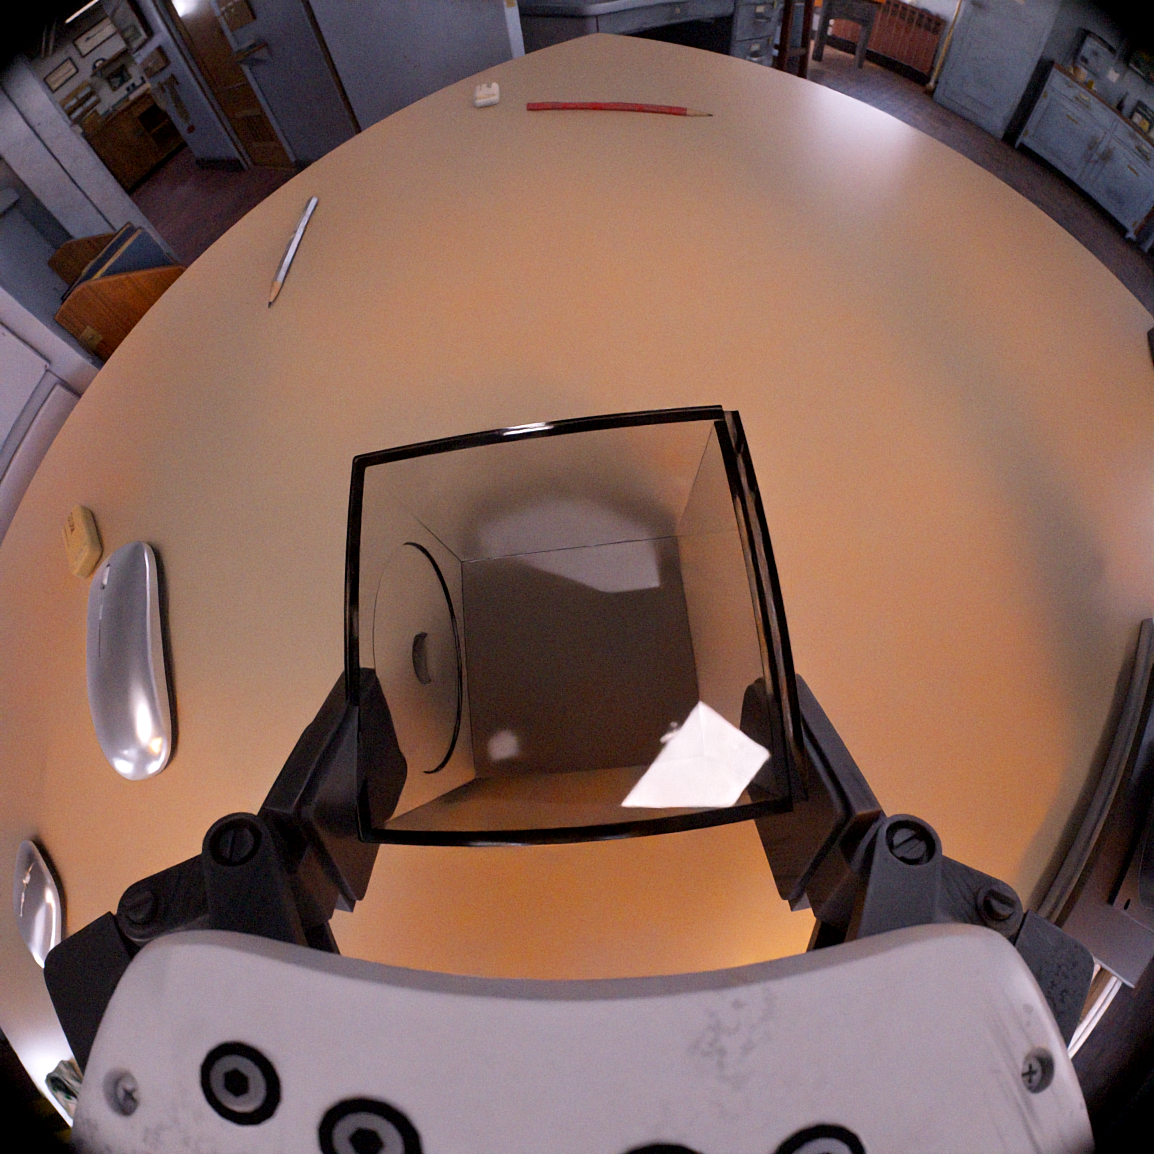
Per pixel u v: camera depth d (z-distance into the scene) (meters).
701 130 0.240
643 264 0.200
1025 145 1.532
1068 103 0.926
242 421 0.194
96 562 0.180
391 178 0.244
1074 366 0.176
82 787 0.150
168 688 0.155
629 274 0.198
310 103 1.072
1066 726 0.131
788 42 0.991
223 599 0.170
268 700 0.158
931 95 1.757
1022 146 1.560
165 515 0.185
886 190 0.218
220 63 0.930
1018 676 0.140
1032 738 0.133
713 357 0.183
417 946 0.132
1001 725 0.136
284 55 0.826
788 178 0.220
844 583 0.156
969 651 0.145
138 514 0.187
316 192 0.252
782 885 0.076
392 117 0.284
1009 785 0.129
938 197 0.219
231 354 0.209
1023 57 0.877
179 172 2.091
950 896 0.050
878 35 1.626
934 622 0.149
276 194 0.262
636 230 0.207
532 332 0.191
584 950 0.130
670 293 0.193
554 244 0.207
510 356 0.189
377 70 0.752
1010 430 0.167
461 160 0.242
